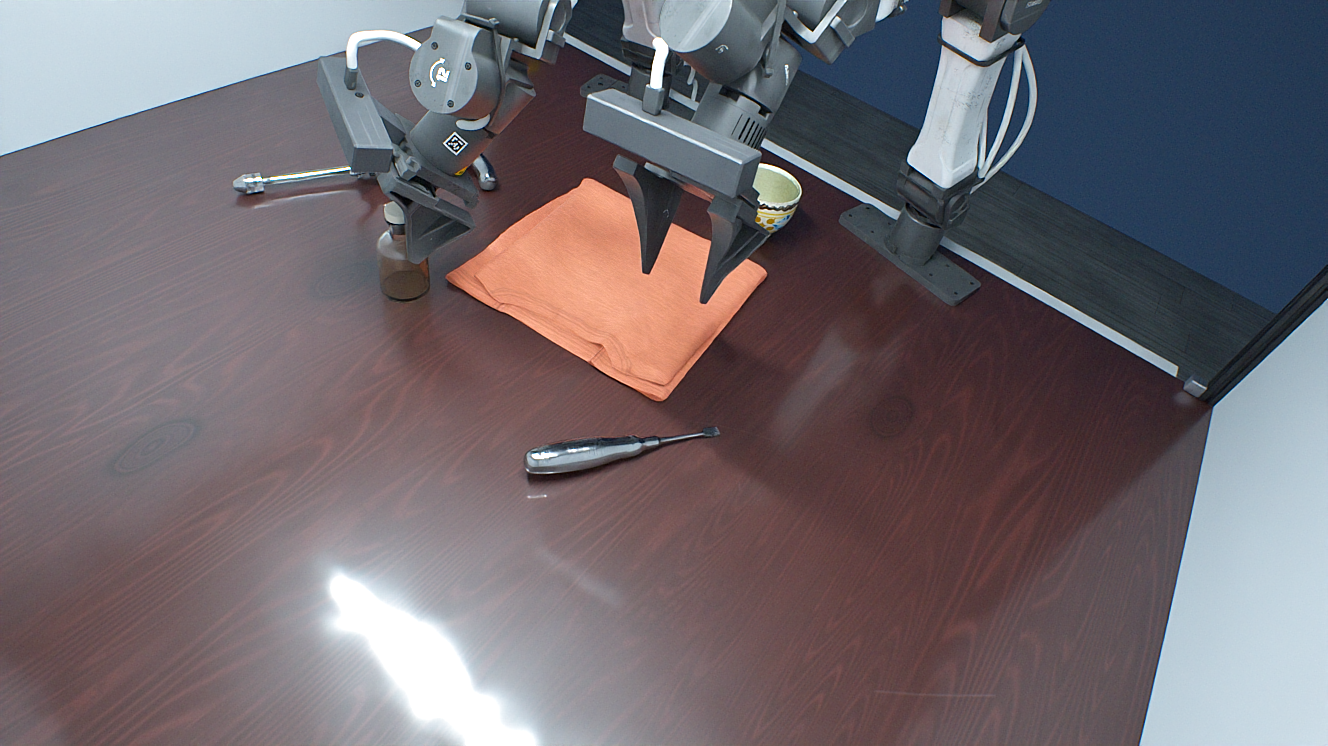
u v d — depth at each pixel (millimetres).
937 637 618
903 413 791
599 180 982
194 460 599
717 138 489
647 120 489
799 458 722
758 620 599
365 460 630
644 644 568
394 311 754
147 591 522
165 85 910
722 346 809
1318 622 471
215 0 902
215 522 567
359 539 581
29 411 599
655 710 536
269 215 817
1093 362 917
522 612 567
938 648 611
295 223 816
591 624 571
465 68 554
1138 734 590
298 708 491
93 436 595
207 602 526
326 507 594
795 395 779
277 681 500
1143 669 632
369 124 577
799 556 647
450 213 671
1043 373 883
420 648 534
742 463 705
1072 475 776
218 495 583
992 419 811
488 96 582
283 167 879
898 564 660
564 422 698
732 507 669
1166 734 557
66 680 473
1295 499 592
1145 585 695
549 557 602
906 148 3127
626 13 945
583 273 837
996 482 749
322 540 575
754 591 616
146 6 842
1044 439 805
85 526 544
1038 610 654
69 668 478
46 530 536
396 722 497
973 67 730
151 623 508
